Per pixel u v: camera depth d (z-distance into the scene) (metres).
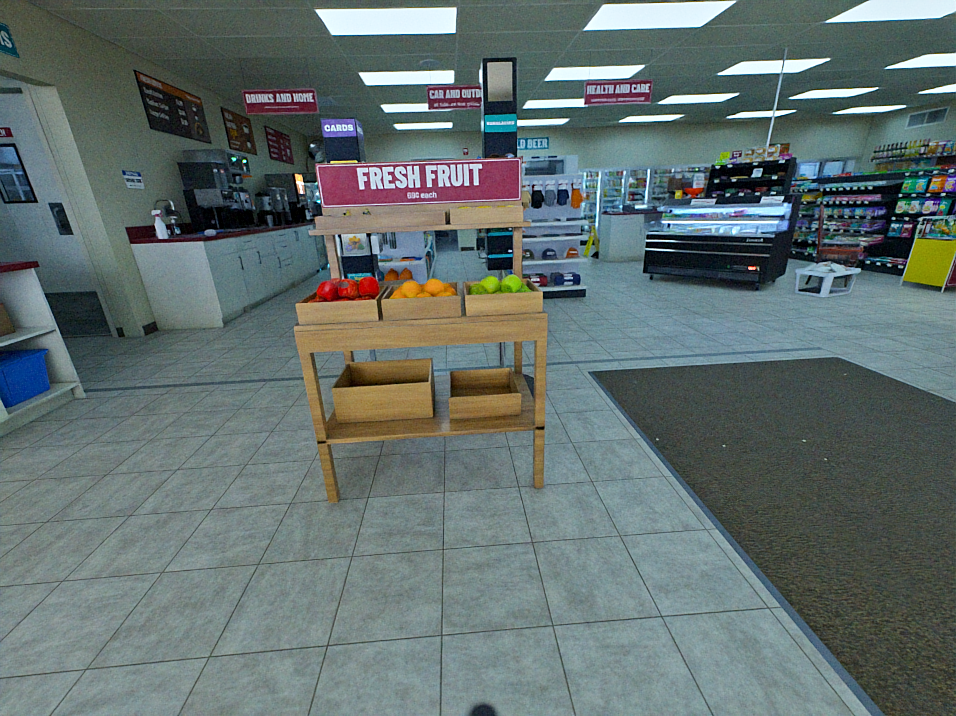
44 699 1.096
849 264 5.120
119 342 4.110
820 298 4.720
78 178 3.733
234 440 2.274
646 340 3.586
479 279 6.728
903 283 5.263
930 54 5.606
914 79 6.932
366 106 7.068
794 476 1.806
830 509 1.615
